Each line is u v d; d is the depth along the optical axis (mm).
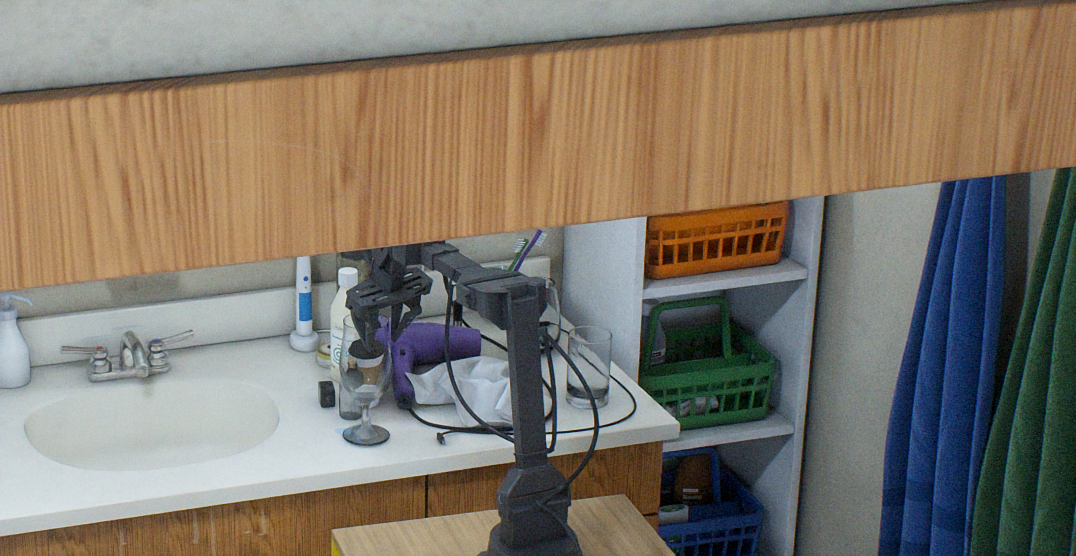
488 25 685
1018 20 722
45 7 644
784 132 713
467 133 682
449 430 3238
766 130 711
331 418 3291
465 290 2736
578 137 693
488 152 686
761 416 3648
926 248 3217
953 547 3091
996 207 2894
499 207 695
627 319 3483
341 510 3173
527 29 689
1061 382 2760
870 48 710
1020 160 743
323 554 3193
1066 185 2748
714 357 3891
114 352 3546
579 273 3668
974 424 2993
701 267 3507
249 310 3585
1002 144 739
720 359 3693
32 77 651
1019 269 2983
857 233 3415
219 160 662
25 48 647
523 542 2743
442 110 676
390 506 3194
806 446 3669
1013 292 3004
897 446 3216
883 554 3286
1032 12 722
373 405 3321
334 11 669
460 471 3205
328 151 671
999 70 727
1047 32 727
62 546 3068
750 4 708
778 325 3654
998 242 2906
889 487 3245
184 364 3512
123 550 3098
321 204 677
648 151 702
